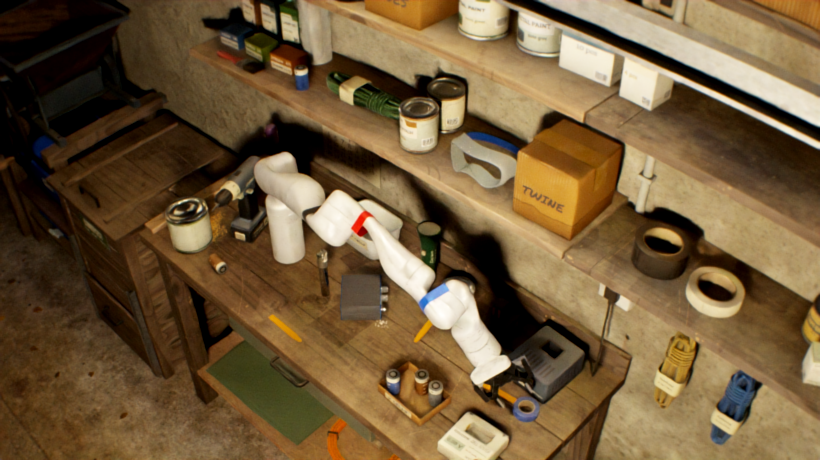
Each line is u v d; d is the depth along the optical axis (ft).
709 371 5.908
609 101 4.521
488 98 6.072
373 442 6.853
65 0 9.995
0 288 11.364
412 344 6.908
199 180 8.979
